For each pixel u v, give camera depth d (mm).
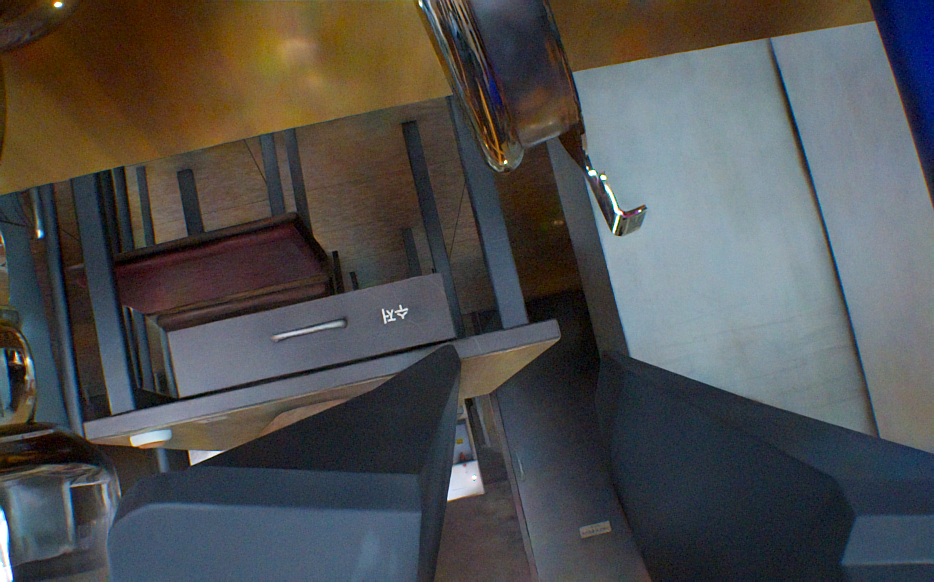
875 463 109
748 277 2162
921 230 1748
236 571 97
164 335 2525
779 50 2162
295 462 101
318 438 111
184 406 1499
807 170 2200
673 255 2162
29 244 2142
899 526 98
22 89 277
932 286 1751
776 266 2168
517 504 6818
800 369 2140
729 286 2158
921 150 192
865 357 2081
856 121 1897
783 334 2149
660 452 147
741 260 2167
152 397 1701
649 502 151
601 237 2163
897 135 1757
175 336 1518
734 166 2194
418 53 324
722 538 128
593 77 2209
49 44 255
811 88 2055
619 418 163
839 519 101
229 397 1504
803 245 2177
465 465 6433
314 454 104
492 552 6774
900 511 98
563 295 7022
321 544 95
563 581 6762
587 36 341
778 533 114
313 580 97
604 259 2167
